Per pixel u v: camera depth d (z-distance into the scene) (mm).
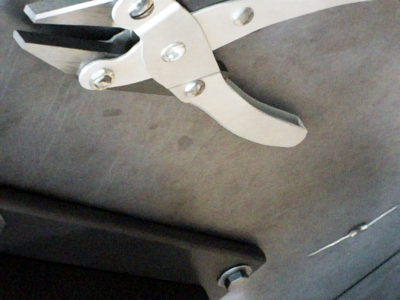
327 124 388
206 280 440
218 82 315
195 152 364
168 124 341
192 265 420
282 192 421
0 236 336
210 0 280
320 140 397
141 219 388
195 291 434
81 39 277
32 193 340
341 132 399
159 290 411
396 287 537
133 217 384
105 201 365
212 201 401
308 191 431
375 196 466
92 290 373
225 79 318
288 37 328
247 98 344
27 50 263
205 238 417
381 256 537
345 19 333
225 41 298
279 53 333
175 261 410
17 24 268
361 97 382
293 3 297
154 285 410
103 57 280
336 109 381
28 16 267
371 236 506
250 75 337
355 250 513
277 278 499
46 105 303
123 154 344
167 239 392
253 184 404
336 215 465
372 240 512
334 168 423
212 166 377
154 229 388
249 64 331
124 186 362
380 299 542
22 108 299
